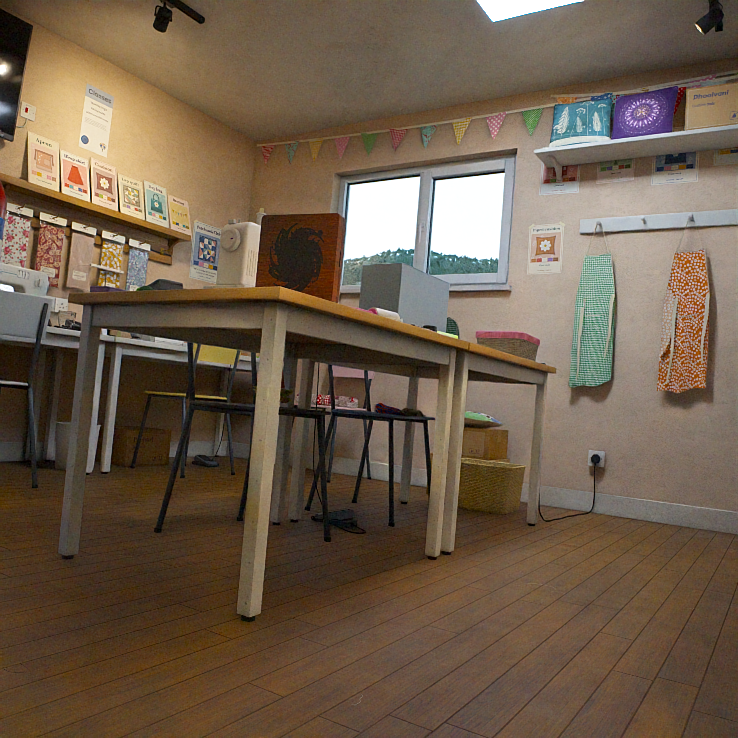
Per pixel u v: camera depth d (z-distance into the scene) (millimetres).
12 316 2858
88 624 1367
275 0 3382
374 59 3898
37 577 1651
